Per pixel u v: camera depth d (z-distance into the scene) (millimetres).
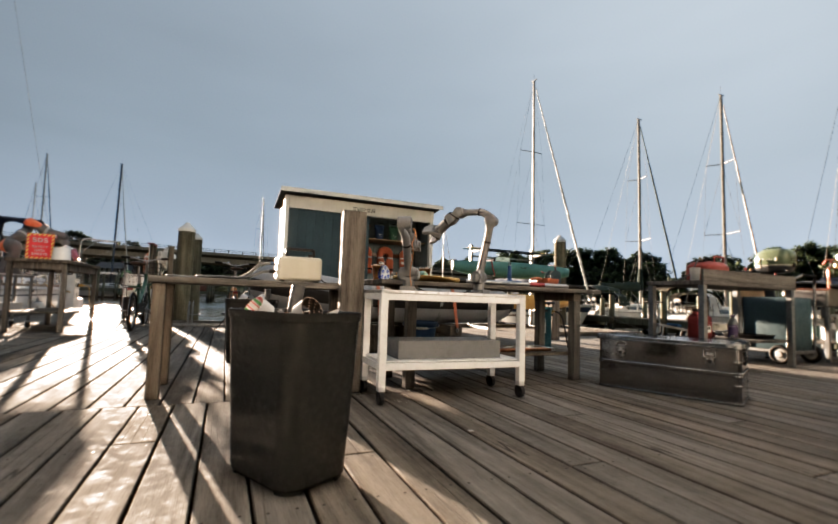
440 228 2822
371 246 8276
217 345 4432
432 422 1935
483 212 2650
